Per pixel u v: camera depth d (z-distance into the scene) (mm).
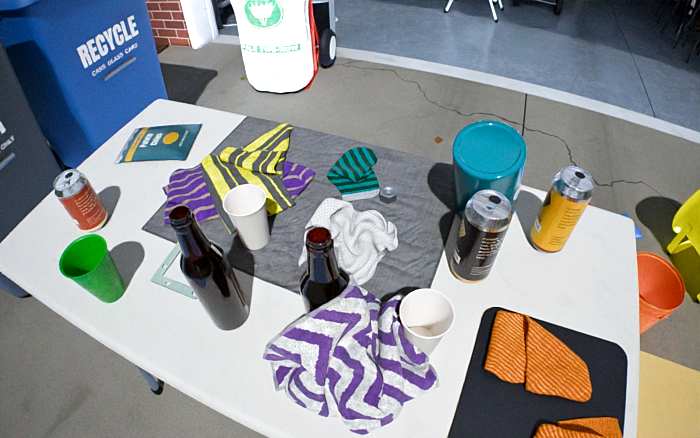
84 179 657
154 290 634
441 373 542
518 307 606
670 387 931
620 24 3376
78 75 1410
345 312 454
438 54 2728
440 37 2927
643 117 2271
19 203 1306
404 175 802
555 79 2535
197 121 947
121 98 1674
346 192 769
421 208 743
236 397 522
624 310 592
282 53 2168
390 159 834
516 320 575
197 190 762
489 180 560
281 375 540
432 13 3272
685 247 1522
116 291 605
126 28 1544
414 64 2623
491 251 563
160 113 981
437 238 697
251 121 935
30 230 725
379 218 685
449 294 625
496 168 564
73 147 1759
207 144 884
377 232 659
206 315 605
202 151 868
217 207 738
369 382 466
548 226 622
